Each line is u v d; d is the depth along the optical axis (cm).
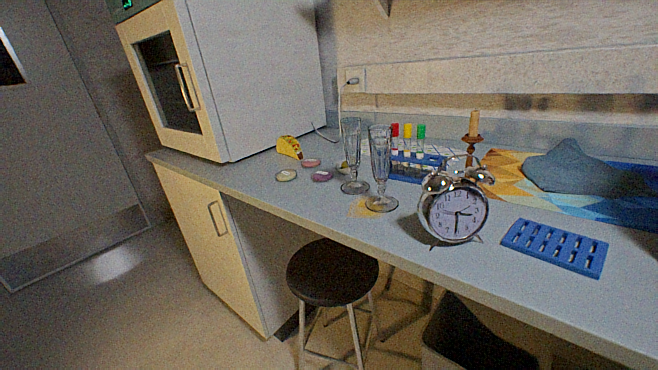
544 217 50.8
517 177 65.4
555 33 68.9
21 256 183.0
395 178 71.4
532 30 71.4
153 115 116.7
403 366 114.9
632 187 55.5
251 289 108.3
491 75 76.6
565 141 71.8
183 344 135.6
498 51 77.7
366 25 99.3
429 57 90.1
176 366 125.9
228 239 100.9
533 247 42.8
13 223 177.0
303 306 95.5
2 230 174.0
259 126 100.4
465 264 42.6
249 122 96.9
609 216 48.9
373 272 89.1
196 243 132.7
